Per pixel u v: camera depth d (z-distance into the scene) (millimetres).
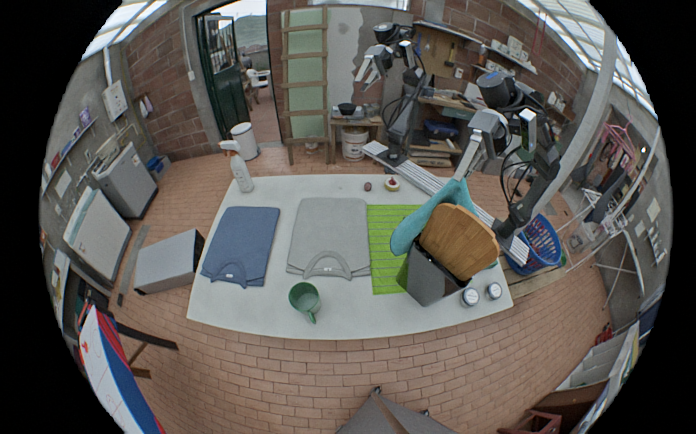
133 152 1205
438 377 925
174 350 807
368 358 1028
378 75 470
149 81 1093
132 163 1223
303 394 841
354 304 555
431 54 1504
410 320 527
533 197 495
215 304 501
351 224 724
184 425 380
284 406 765
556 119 1832
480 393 793
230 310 499
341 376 944
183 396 579
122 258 1130
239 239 655
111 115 793
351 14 1175
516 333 1052
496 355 967
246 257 612
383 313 540
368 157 2296
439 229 389
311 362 988
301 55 1362
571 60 876
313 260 631
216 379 780
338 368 977
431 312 541
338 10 1131
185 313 1029
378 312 542
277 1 956
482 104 1775
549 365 766
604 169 2417
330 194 830
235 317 488
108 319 294
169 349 794
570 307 1079
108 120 794
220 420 563
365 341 1100
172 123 1736
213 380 767
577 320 954
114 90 642
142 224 1468
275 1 951
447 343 1077
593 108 214
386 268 634
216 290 531
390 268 634
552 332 970
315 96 1892
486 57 1417
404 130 828
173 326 929
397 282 596
